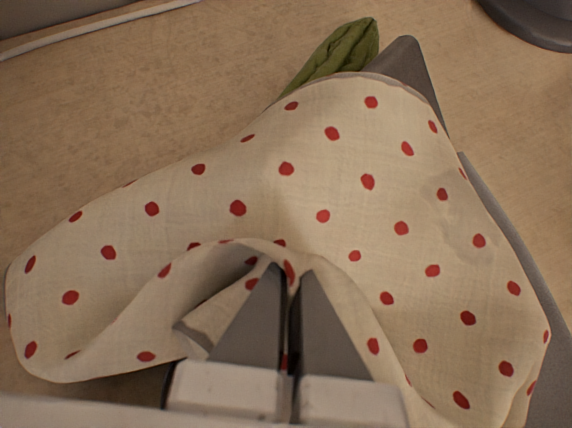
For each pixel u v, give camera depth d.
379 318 0.203
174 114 0.240
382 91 0.194
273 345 0.103
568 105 0.265
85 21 0.259
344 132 0.183
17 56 0.246
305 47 0.265
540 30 0.269
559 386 0.203
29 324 0.175
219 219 0.175
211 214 0.175
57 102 0.237
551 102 0.265
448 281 0.194
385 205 0.186
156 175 0.187
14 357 0.189
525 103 0.263
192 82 0.249
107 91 0.242
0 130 0.228
